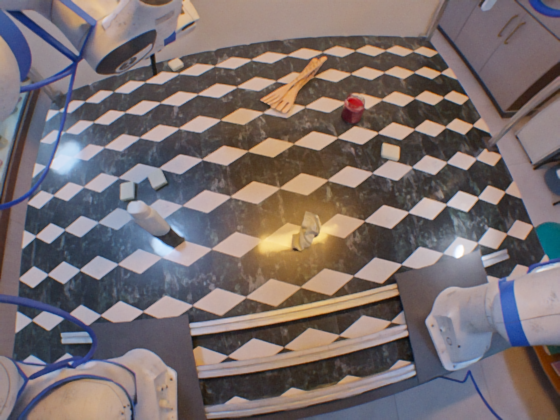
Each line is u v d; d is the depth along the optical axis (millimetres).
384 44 1089
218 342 700
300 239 773
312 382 661
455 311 586
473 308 522
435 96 981
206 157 888
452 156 884
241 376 669
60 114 995
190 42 1016
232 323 693
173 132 926
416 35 1114
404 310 683
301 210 821
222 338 704
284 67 1025
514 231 785
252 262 772
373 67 1029
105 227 812
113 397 313
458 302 590
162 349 658
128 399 342
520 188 1787
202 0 848
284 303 734
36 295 733
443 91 993
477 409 1289
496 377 1345
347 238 791
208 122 936
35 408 276
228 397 649
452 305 605
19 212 1212
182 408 605
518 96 1758
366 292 709
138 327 677
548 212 1714
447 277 708
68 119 980
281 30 1046
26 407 266
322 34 1089
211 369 649
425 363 632
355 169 865
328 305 705
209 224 811
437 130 921
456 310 584
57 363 313
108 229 810
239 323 693
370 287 743
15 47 207
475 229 791
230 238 796
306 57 1046
